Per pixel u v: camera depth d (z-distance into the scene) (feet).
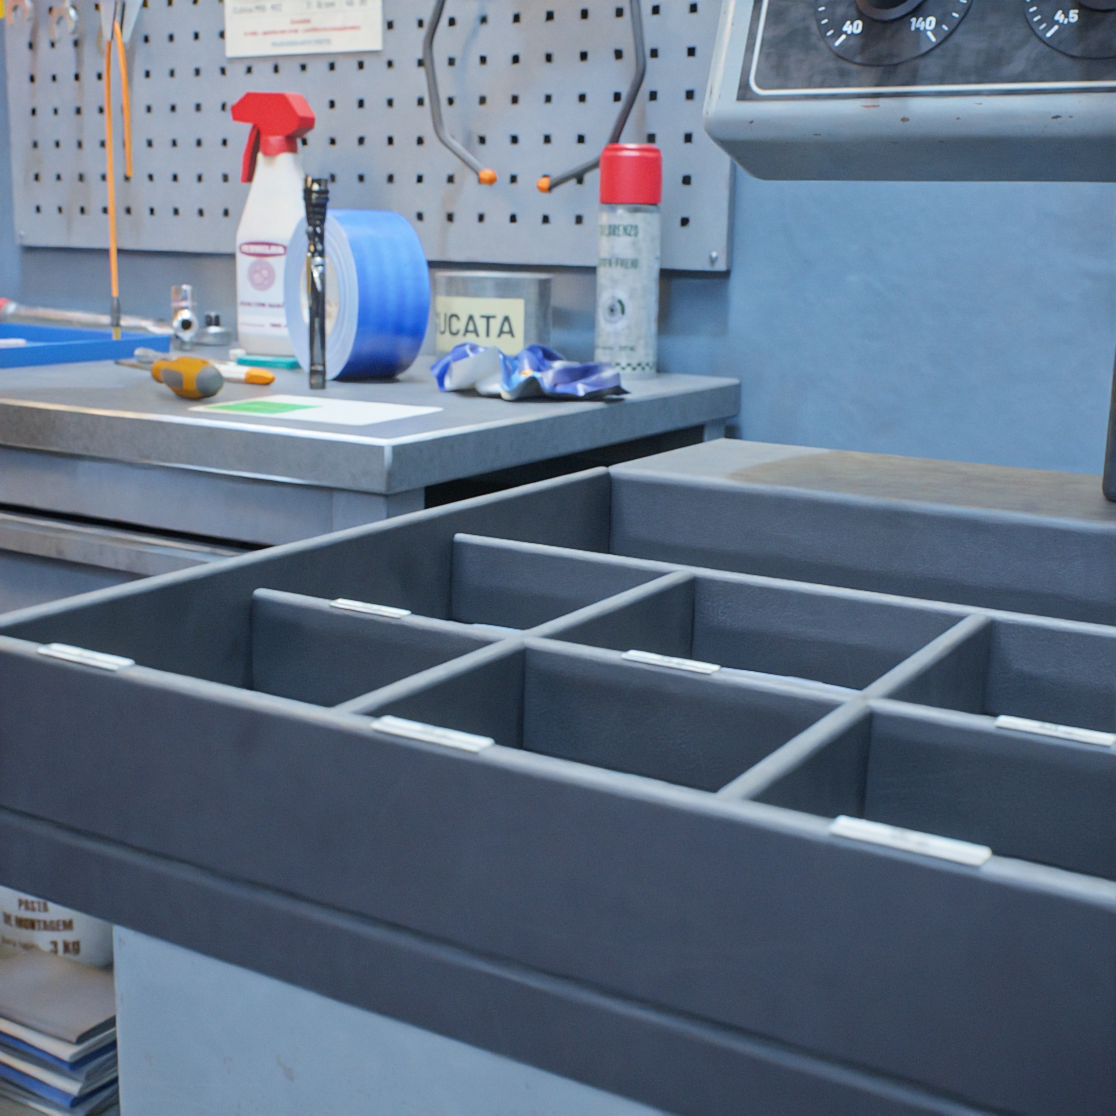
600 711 1.566
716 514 2.426
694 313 4.822
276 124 4.968
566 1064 1.146
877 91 2.151
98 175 5.954
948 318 4.417
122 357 4.933
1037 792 1.347
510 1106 1.310
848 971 1.013
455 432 3.438
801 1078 1.045
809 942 1.024
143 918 1.361
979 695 1.748
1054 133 2.046
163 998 1.514
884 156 2.232
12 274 6.370
